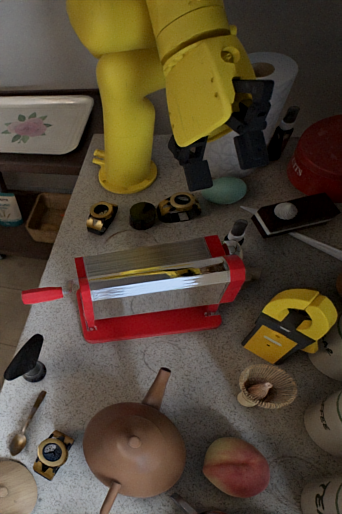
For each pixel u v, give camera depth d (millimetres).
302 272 718
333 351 580
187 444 629
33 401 721
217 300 622
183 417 649
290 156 845
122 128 758
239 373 661
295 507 560
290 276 720
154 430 543
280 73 667
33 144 1341
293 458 588
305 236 742
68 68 1415
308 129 775
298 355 654
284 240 756
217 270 565
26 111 1435
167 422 576
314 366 640
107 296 598
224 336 696
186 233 814
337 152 733
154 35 539
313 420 576
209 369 676
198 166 527
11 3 1270
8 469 660
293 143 859
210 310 703
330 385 622
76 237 875
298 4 1055
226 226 800
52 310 801
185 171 529
